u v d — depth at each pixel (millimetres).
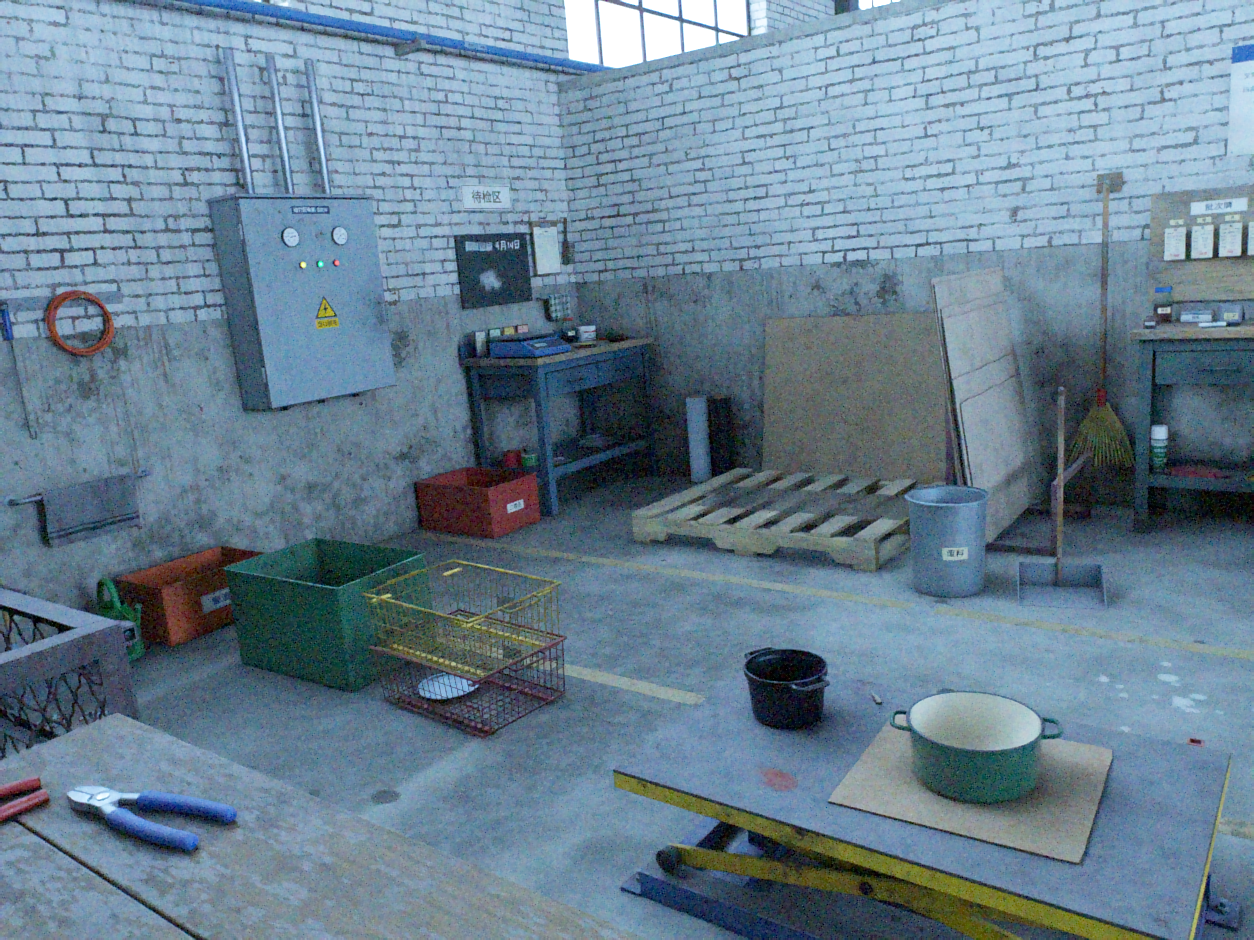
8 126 3484
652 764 1930
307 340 4276
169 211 3975
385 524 4974
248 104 4228
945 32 4474
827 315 5123
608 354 5489
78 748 974
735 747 1969
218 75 4110
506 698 2988
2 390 3516
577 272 6059
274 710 3044
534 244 5695
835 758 1894
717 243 5424
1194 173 4019
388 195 4869
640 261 5759
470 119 5285
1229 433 4145
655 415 5937
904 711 1830
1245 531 3964
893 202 4788
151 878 742
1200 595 3335
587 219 5923
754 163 5185
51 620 1716
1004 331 4409
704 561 4174
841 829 1662
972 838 1603
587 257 5987
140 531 3954
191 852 773
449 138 5172
